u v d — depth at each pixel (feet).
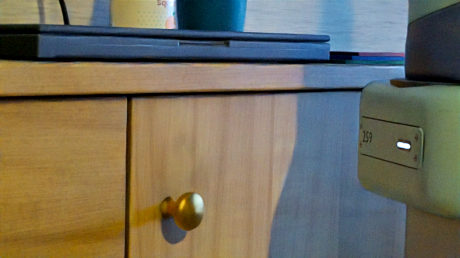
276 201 2.955
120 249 2.529
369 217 3.303
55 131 2.356
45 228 2.356
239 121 2.813
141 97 2.542
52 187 2.362
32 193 2.322
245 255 2.874
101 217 2.477
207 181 2.738
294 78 2.910
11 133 2.268
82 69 2.349
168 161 2.627
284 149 2.964
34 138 2.314
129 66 2.454
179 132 2.648
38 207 2.337
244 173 2.844
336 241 3.183
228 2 4.098
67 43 2.479
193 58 2.778
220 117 2.756
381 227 3.358
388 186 2.485
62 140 2.373
